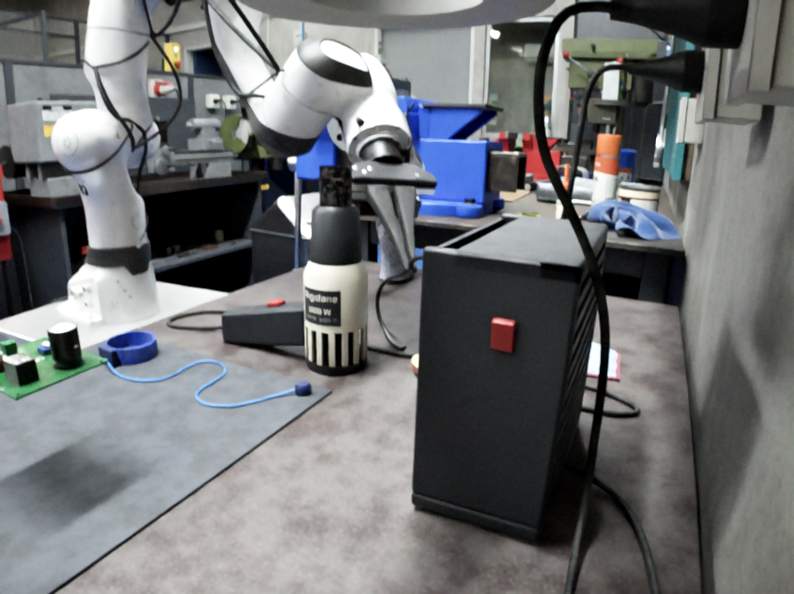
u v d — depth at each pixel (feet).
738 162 1.661
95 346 2.133
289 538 1.147
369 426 1.631
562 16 0.837
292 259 7.155
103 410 1.631
